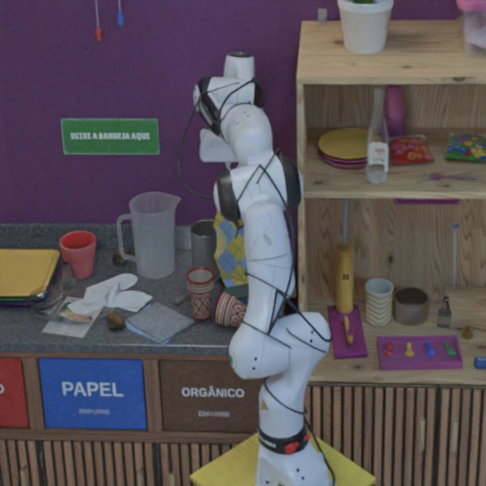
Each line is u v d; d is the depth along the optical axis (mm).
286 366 2802
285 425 2859
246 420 3334
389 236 3615
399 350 3452
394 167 3251
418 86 3421
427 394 3350
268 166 2831
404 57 3109
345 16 3115
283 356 2782
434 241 3610
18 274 3521
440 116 3452
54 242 3698
